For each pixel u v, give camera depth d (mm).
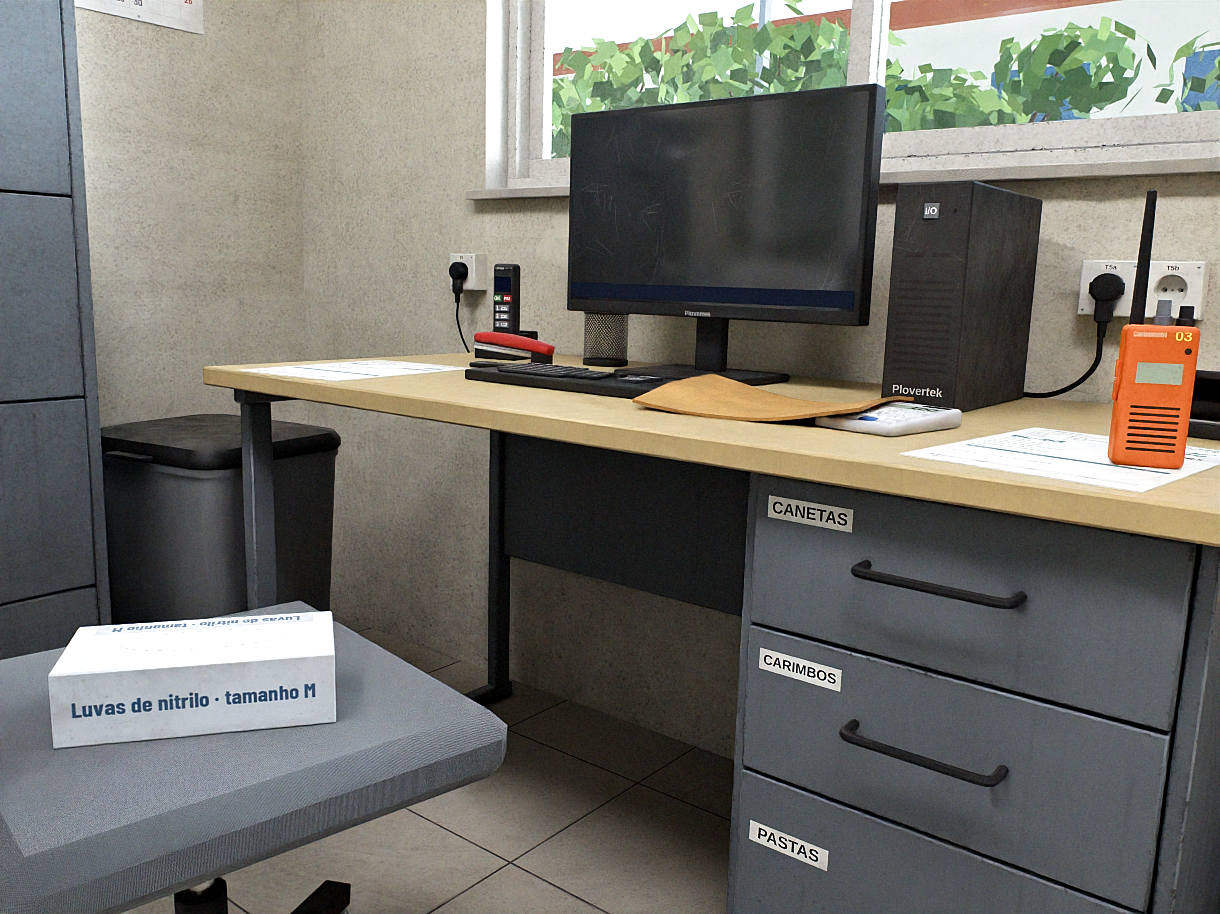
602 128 1627
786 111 1423
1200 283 1298
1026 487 809
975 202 1187
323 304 2511
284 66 2428
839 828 989
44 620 1546
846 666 963
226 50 2307
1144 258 877
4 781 805
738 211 1490
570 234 1695
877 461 889
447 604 2355
